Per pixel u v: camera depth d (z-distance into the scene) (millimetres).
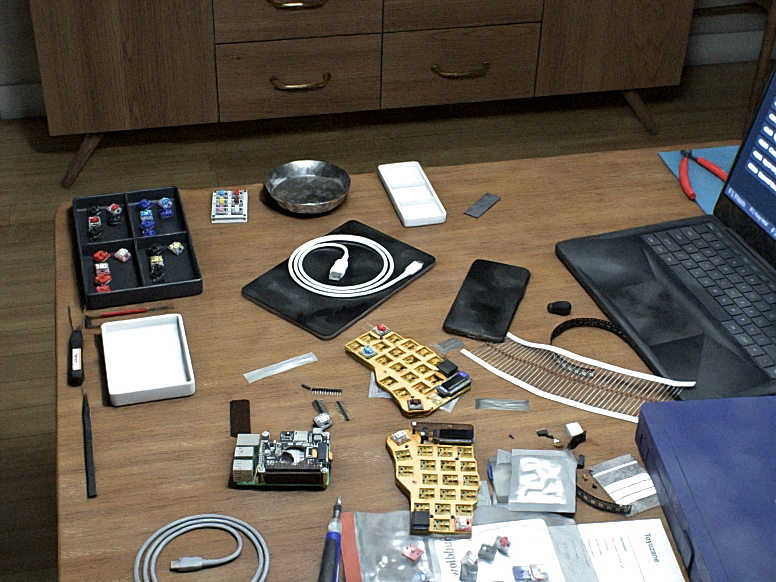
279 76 2888
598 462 1182
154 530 1096
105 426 1205
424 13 2877
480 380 1277
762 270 1432
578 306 1387
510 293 1389
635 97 3218
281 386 1261
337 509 1110
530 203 1564
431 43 2926
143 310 1354
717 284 1407
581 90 3096
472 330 1331
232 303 1374
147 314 1354
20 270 2706
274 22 2807
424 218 1507
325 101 2954
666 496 1118
